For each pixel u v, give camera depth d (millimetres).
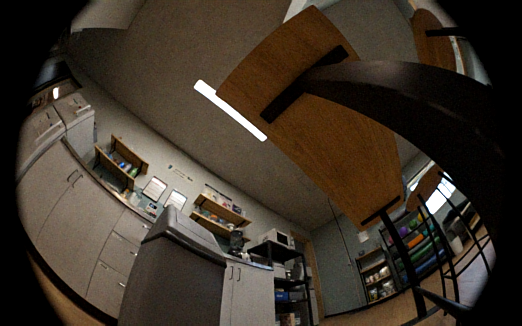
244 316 745
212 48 1241
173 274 357
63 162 286
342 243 2788
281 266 1546
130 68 1139
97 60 711
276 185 2639
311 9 220
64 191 265
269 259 1479
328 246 3026
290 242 2043
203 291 413
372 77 91
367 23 794
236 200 2454
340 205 788
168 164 1795
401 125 85
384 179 664
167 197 1520
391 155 561
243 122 1857
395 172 630
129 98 1458
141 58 1098
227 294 812
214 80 1525
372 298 1363
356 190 712
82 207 372
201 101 1692
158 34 926
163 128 1887
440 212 1174
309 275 1905
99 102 1063
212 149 2170
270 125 502
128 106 1539
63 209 227
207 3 765
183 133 1973
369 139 518
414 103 51
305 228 3603
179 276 372
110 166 965
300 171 2443
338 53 307
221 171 2437
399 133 97
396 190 729
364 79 101
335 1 618
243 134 2029
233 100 443
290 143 547
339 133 512
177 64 1309
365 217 898
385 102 87
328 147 554
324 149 560
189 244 484
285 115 478
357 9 673
